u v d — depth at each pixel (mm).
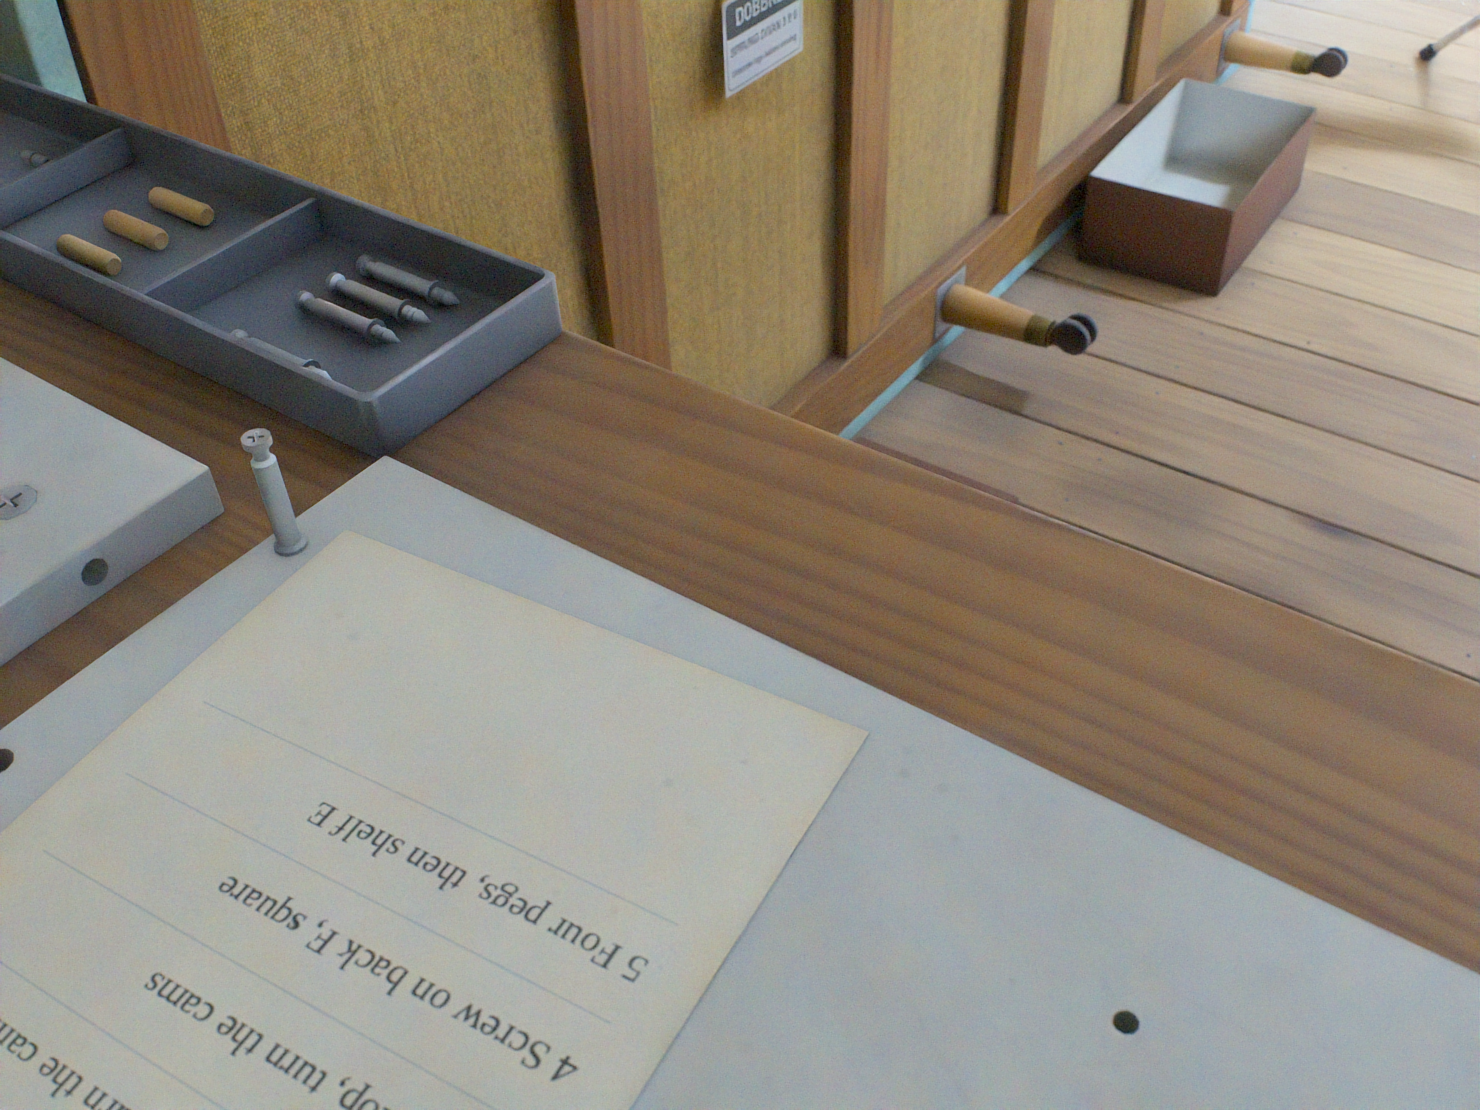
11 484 385
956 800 295
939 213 1598
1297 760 321
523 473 407
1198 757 322
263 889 284
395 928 276
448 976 268
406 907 280
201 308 474
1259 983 262
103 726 318
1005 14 1551
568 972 268
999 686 340
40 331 472
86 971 271
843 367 1487
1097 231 1793
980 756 304
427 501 374
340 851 290
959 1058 253
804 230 1365
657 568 375
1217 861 282
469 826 294
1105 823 290
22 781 307
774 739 308
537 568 353
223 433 426
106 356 459
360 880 285
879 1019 259
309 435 424
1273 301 1747
